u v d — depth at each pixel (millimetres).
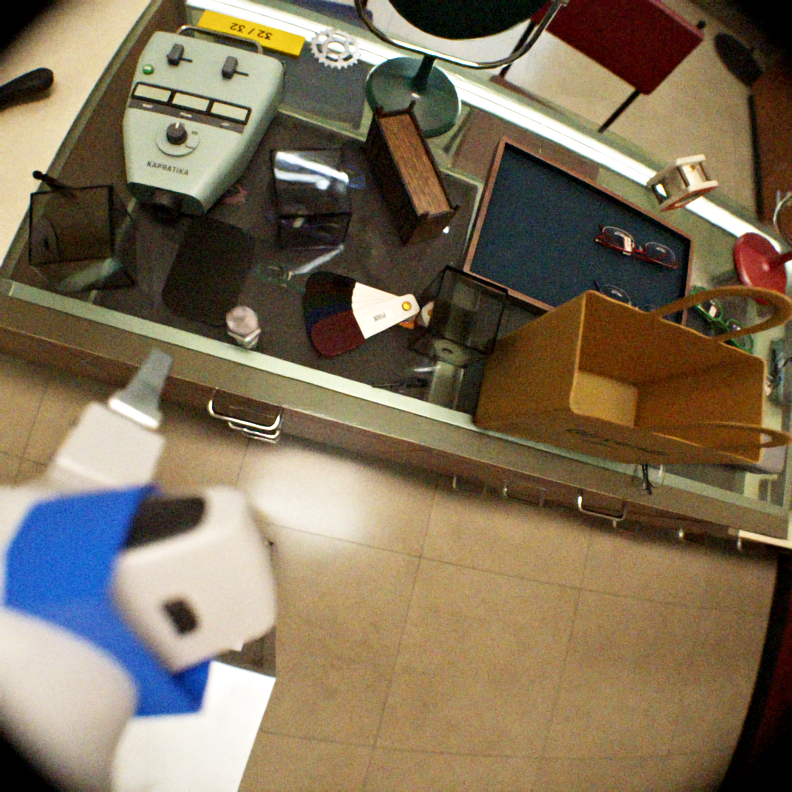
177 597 143
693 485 626
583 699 1476
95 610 111
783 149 1864
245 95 466
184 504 148
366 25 478
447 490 1461
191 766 456
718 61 2190
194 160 447
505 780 1372
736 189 2029
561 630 1491
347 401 521
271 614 171
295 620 1295
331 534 1355
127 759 440
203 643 159
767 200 1925
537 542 1512
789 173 1816
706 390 493
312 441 1379
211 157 451
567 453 581
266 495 1325
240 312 431
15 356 1099
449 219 524
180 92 447
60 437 1207
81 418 197
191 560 139
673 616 1609
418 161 513
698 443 487
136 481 188
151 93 439
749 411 433
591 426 407
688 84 2068
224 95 460
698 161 617
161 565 135
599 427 404
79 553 120
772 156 1928
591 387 595
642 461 541
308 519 1344
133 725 448
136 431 208
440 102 578
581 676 1486
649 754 1511
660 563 1623
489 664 1415
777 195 1829
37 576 114
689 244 650
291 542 1324
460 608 1418
